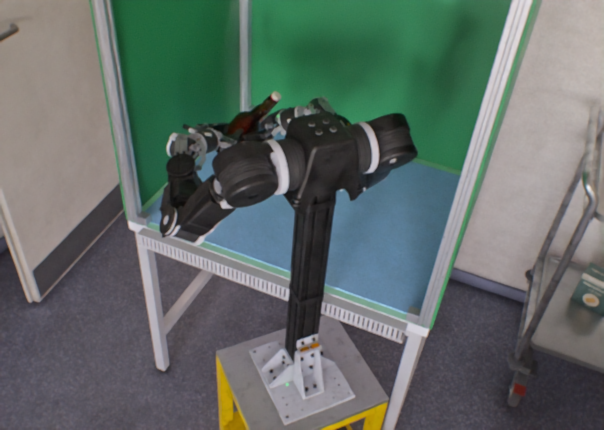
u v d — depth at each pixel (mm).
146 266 1792
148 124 1624
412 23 1737
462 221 1232
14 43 1858
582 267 2250
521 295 2497
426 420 2076
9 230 2105
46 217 2240
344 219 1738
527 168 2160
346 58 1886
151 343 2240
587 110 1955
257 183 1062
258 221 1706
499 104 1054
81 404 2034
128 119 1480
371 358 2256
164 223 1235
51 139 2148
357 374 1636
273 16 1900
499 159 2182
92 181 2466
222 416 1827
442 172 1945
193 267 2546
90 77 2268
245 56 1994
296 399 1554
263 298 2442
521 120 2063
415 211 1787
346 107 1992
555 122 2020
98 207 2559
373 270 1590
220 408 1823
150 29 1500
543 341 1987
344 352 1688
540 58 1916
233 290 2464
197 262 1615
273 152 1096
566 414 2131
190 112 1815
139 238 1723
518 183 2210
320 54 1914
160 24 1532
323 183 1145
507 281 2498
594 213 1617
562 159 2088
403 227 1729
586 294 2083
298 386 1565
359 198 1815
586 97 1932
